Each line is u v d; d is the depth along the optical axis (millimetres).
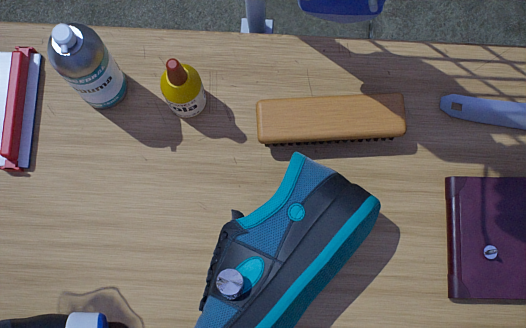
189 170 769
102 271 751
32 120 773
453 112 768
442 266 747
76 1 1570
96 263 752
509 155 767
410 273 746
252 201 762
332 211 677
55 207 763
